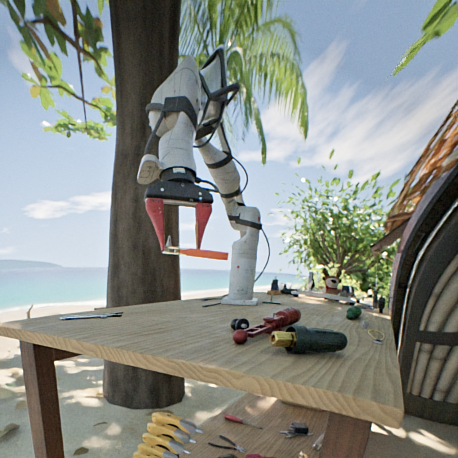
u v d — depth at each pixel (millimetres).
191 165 560
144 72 1646
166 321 790
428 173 4501
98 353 550
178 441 984
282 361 466
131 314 893
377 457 1754
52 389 806
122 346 534
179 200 585
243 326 649
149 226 1970
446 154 4372
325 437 420
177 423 1002
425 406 2212
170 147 555
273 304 1251
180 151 552
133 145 1768
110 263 2188
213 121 777
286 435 1521
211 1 9108
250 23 9109
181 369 463
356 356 515
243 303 1180
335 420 406
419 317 2070
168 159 555
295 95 9071
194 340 589
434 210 2152
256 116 9037
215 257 564
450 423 2147
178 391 2466
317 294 1627
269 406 1839
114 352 528
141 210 1929
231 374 420
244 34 9562
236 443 1442
